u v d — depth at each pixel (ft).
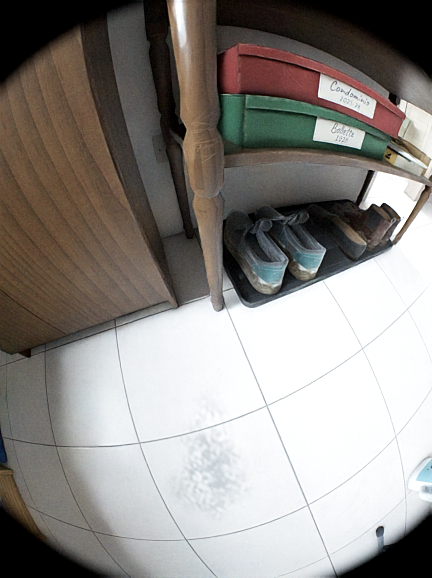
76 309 1.021
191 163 0.527
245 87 0.383
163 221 1.858
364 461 0.801
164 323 1.523
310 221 2.108
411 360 1.164
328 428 1.027
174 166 1.253
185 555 0.428
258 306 1.544
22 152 0.254
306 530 0.529
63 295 0.877
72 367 1.312
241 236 1.597
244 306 1.575
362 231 1.788
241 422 1.122
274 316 1.518
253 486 0.853
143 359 1.371
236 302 1.597
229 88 0.429
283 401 1.178
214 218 0.734
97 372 1.305
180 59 0.218
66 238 0.632
